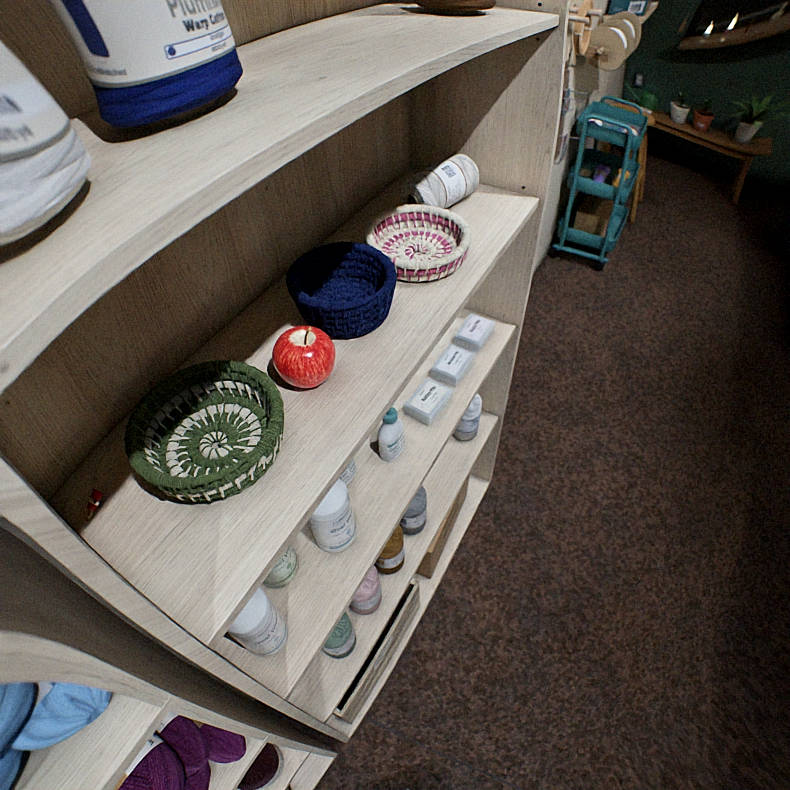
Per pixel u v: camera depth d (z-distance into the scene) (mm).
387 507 872
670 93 3279
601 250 2546
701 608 1464
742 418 1967
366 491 894
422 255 793
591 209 2585
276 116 324
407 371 647
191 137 311
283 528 508
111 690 305
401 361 659
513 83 804
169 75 291
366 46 459
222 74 321
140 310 578
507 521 1718
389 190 963
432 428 981
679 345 2257
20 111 208
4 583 287
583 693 1336
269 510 522
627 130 2052
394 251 801
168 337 632
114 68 282
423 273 747
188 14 278
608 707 1293
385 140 910
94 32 273
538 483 1811
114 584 285
